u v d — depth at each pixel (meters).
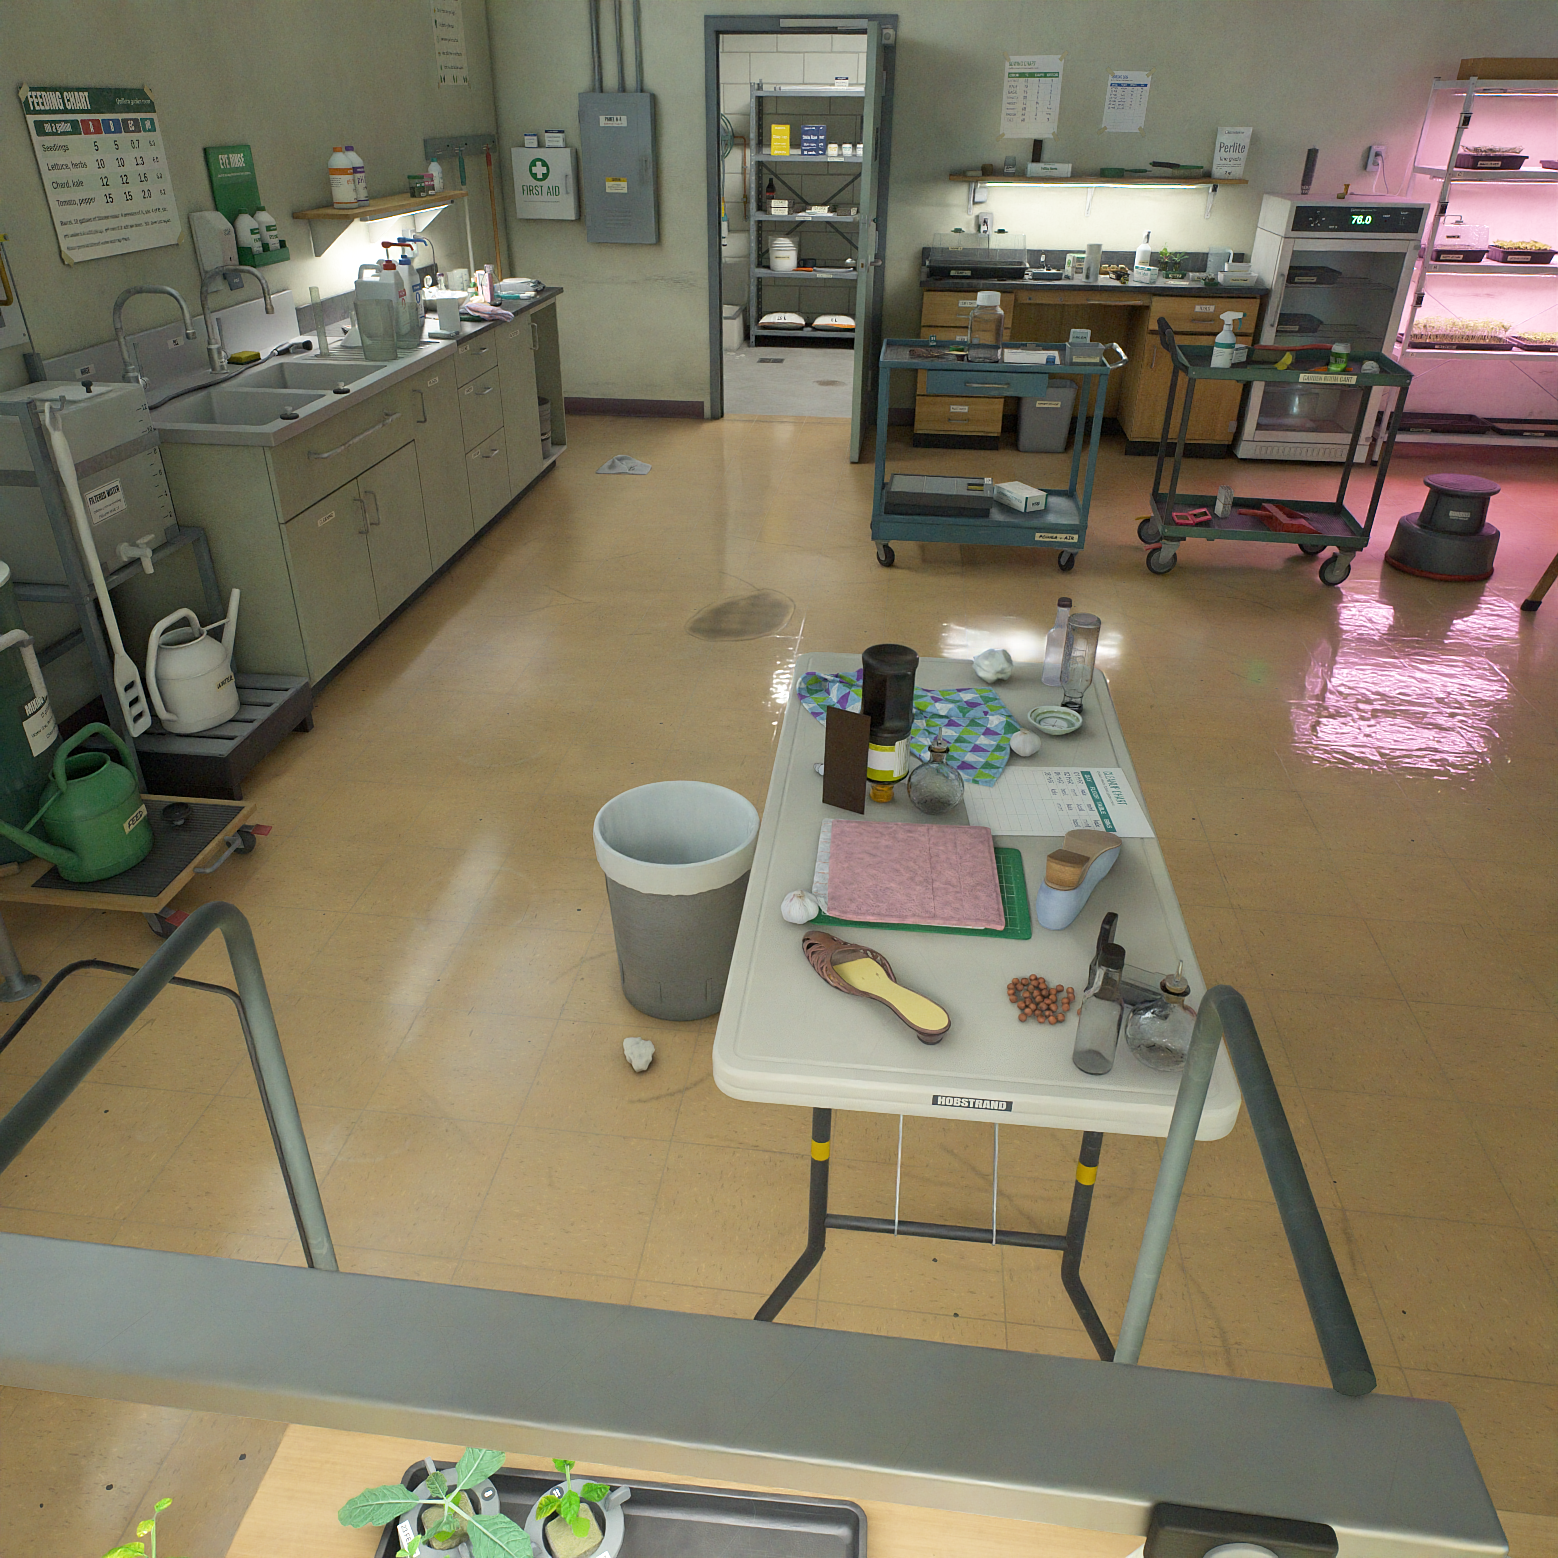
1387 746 3.640
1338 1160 2.213
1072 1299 1.643
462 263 6.328
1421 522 4.974
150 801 3.067
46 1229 2.064
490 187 6.520
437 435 4.537
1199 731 3.721
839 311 9.680
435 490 4.553
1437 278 6.474
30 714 2.748
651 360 7.220
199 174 4.003
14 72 3.171
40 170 3.279
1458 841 3.173
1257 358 4.820
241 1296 0.484
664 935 2.407
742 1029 1.433
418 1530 0.825
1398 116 6.136
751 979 1.515
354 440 3.734
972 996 1.488
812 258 9.401
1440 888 2.983
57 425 2.795
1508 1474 1.708
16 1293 0.485
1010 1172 2.185
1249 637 4.378
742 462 6.457
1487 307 6.511
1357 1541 0.410
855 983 1.498
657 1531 0.869
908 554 5.160
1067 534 4.846
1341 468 6.412
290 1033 2.500
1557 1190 2.155
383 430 4.073
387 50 5.305
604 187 6.675
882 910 1.613
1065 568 4.958
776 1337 0.469
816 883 1.680
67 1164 2.190
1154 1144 2.245
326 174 4.843
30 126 3.230
